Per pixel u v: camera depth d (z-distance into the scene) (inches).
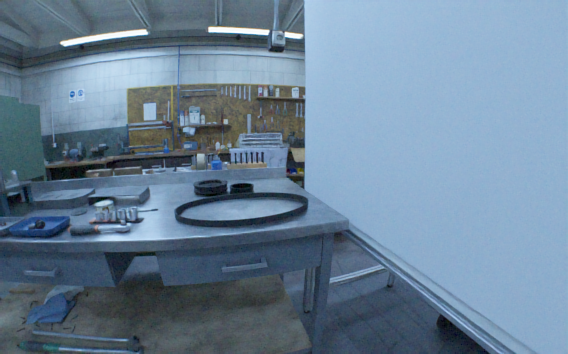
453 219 13.57
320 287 27.71
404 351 34.96
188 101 130.58
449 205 13.93
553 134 6.67
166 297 39.78
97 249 17.58
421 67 15.07
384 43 18.70
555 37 5.48
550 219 6.96
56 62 95.89
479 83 10.57
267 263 24.62
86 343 23.95
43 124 101.57
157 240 19.37
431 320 41.77
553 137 6.68
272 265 24.87
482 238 11.17
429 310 45.17
